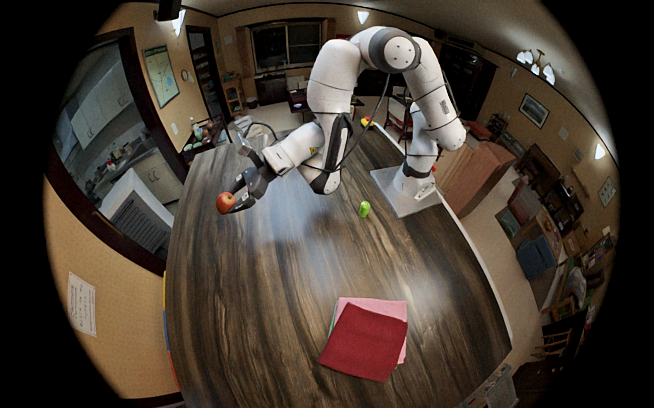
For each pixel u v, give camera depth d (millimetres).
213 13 1270
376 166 847
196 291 440
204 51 2034
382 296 479
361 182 774
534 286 979
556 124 1133
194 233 580
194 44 1788
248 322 409
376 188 755
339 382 309
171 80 911
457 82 3267
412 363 332
